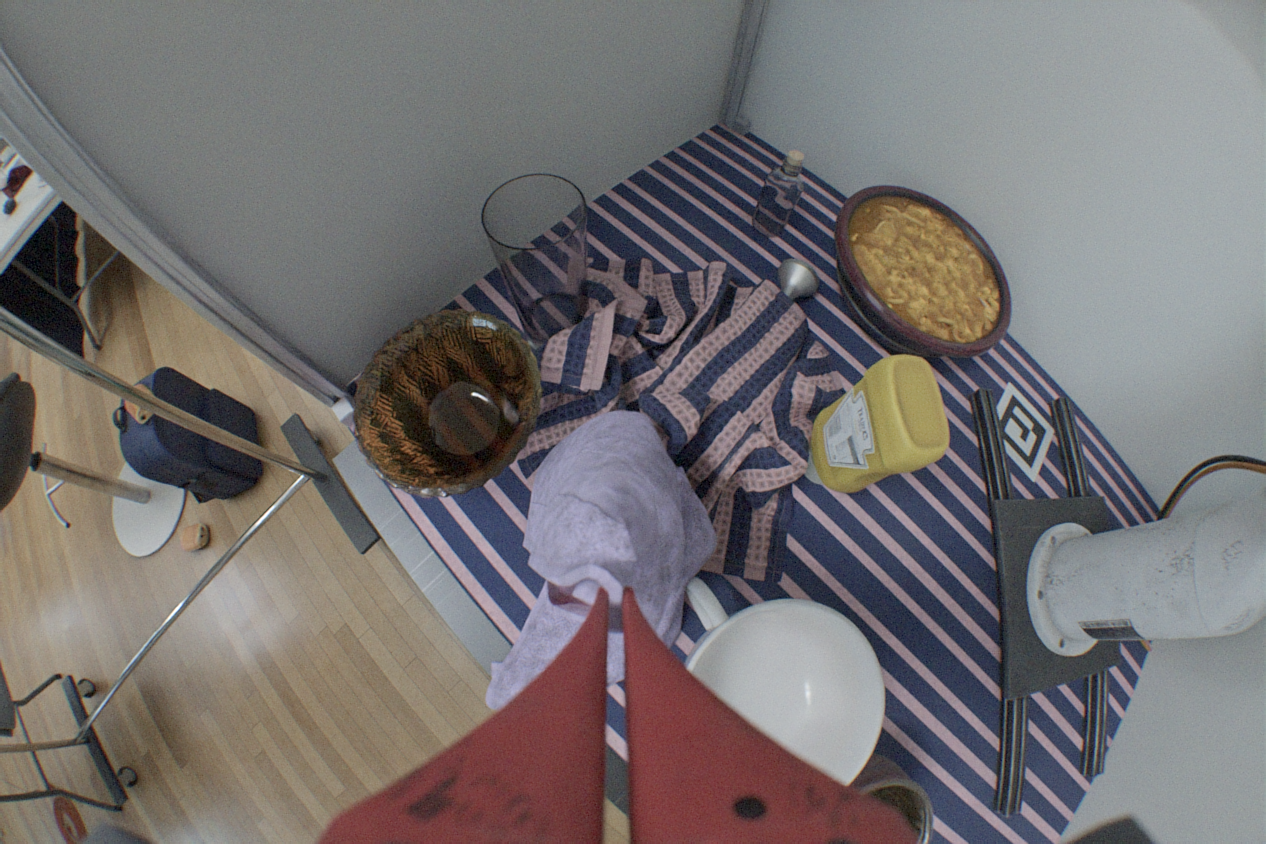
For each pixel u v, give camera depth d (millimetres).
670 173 500
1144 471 354
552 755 60
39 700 786
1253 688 130
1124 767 220
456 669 1064
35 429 1228
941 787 264
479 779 53
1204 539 159
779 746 60
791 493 358
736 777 54
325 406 1333
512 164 356
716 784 53
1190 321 243
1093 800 224
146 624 1010
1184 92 154
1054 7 200
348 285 315
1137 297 283
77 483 870
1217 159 157
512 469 365
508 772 55
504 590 328
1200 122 155
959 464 374
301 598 1104
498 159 341
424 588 328
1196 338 244
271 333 270
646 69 379
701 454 357
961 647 310
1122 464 375
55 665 870
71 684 774
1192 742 165
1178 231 218
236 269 232
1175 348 268
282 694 992
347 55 196
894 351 418
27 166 851
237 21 139
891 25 317
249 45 152
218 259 217
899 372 246
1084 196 280
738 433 354
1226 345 216
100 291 1523
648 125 448
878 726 225
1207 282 213
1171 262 237
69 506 1122
